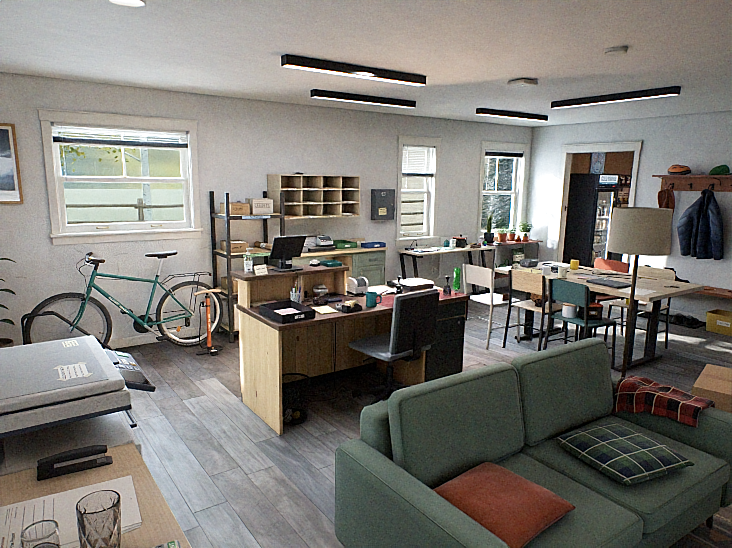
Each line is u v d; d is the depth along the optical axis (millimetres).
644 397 2765
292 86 4706
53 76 4495
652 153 6757
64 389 1550
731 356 5260
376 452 2137
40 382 1596
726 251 6196
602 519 2000
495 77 4143
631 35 2909
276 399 3500
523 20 2642
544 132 7993
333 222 6383
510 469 2329
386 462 2063
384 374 4610
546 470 2334
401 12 2534
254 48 3310
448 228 7486
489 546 1611
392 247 6964
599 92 4826
